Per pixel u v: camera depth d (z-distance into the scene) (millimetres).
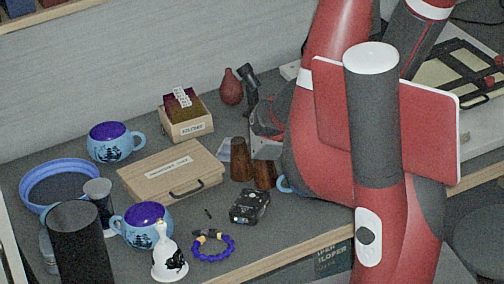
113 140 2636
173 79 2831
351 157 1795
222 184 2557
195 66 2842
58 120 2740
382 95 1692
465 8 3094
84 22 2650
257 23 2864
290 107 2001
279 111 2220
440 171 1754
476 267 2812
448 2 2034
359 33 1944
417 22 2060
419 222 1848
